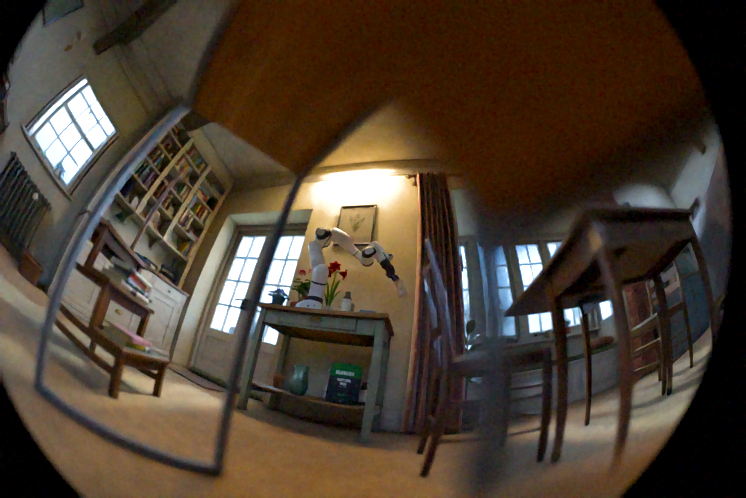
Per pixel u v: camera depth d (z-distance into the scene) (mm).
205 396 1136
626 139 82
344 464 589
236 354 481
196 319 2440
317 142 726
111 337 494
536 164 128
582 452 248
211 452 403
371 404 1092
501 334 129
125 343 529
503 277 159
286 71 541
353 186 2886
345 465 579
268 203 3070
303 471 469
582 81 73
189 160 2643
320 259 1903
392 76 106
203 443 441
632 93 56
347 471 521
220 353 2247
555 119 99
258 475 365
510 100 101
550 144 113
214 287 2768
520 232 152
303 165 809
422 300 1816
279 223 706
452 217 2103
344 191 2868
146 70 1805
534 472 287
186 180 2620
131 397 472
